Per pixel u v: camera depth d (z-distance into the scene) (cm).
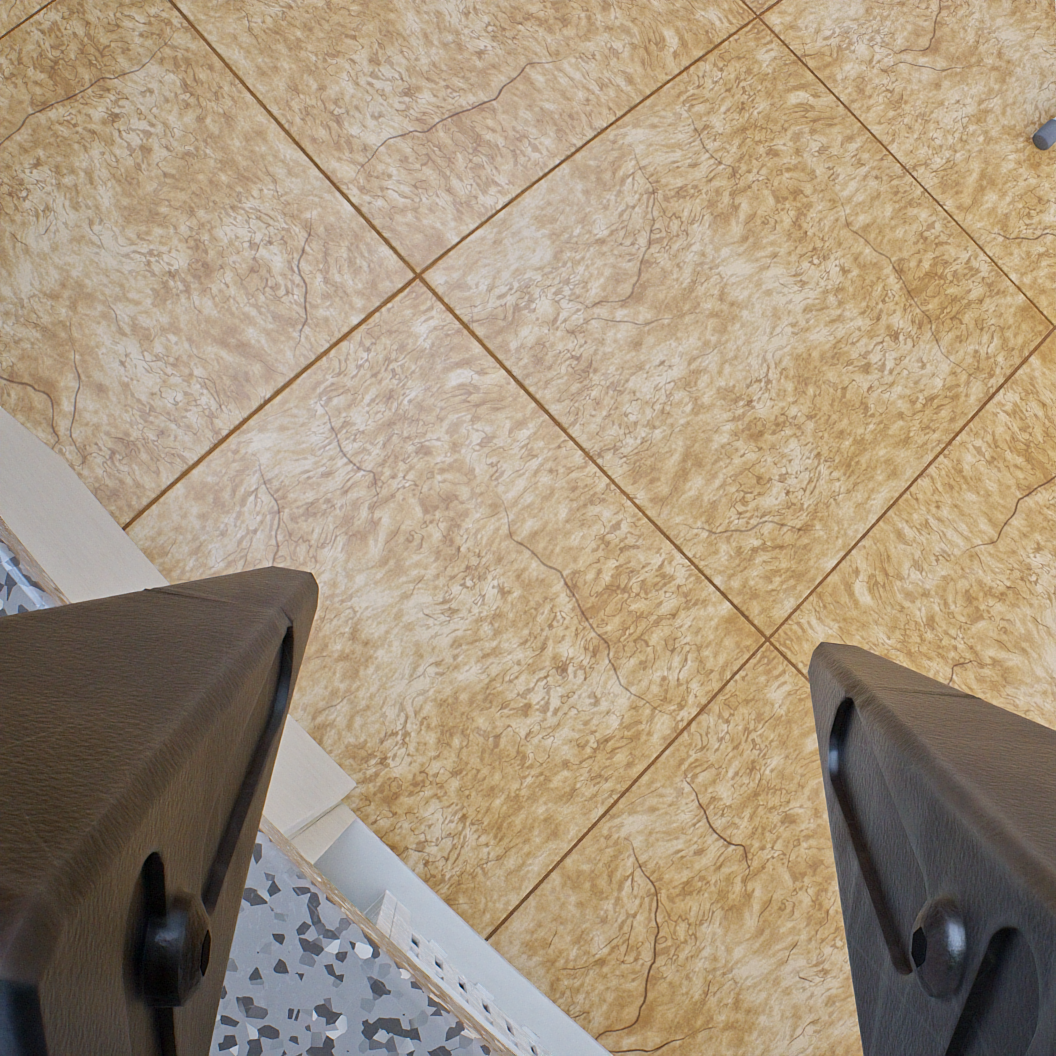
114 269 109.8
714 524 125.9
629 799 116.1
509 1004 96.9
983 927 6.0
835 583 129.0
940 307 141.6
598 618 119.4
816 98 142.6
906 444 135.9
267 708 7.6
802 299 135.6
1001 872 6.0
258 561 108.9
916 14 150.9
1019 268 146.9
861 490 132.6
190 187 114.3
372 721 109.3
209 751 5.6
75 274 108.2
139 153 113.1
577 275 127.0
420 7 127.7
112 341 108.2
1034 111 153.7
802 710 124.5
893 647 129.6
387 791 108.3
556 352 124.3
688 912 115.4
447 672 112.9
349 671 109.7
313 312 116.2
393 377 117.7
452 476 117.5
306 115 120.4
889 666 9.6
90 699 5.2
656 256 130.7
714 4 140.9
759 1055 114.1
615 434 124.5
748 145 137.9
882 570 131.3
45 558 49.3
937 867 6.7
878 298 139.0
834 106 143.2
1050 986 5.3
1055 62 157.0
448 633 113.8
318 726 107.4
